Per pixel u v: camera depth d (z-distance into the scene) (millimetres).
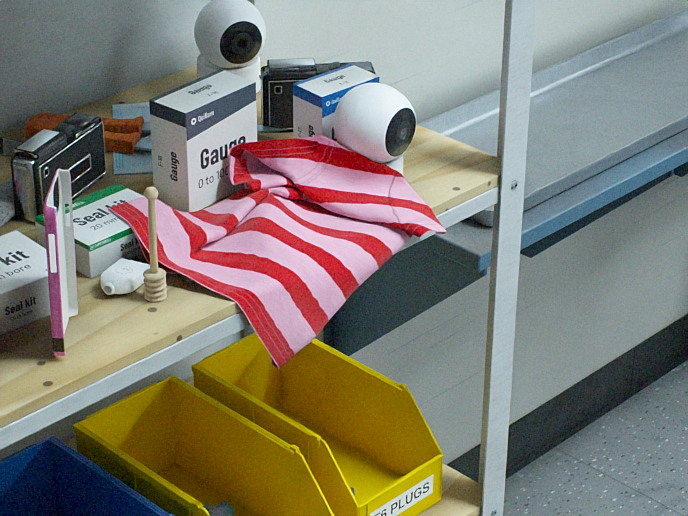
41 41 1836
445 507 1966
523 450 2888
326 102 1719
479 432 2773
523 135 1760
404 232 1659
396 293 2265
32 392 1404
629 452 2942
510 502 2817
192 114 1634
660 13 2724
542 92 2479
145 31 1938
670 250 3021
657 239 2974
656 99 2462
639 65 2572
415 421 1958
